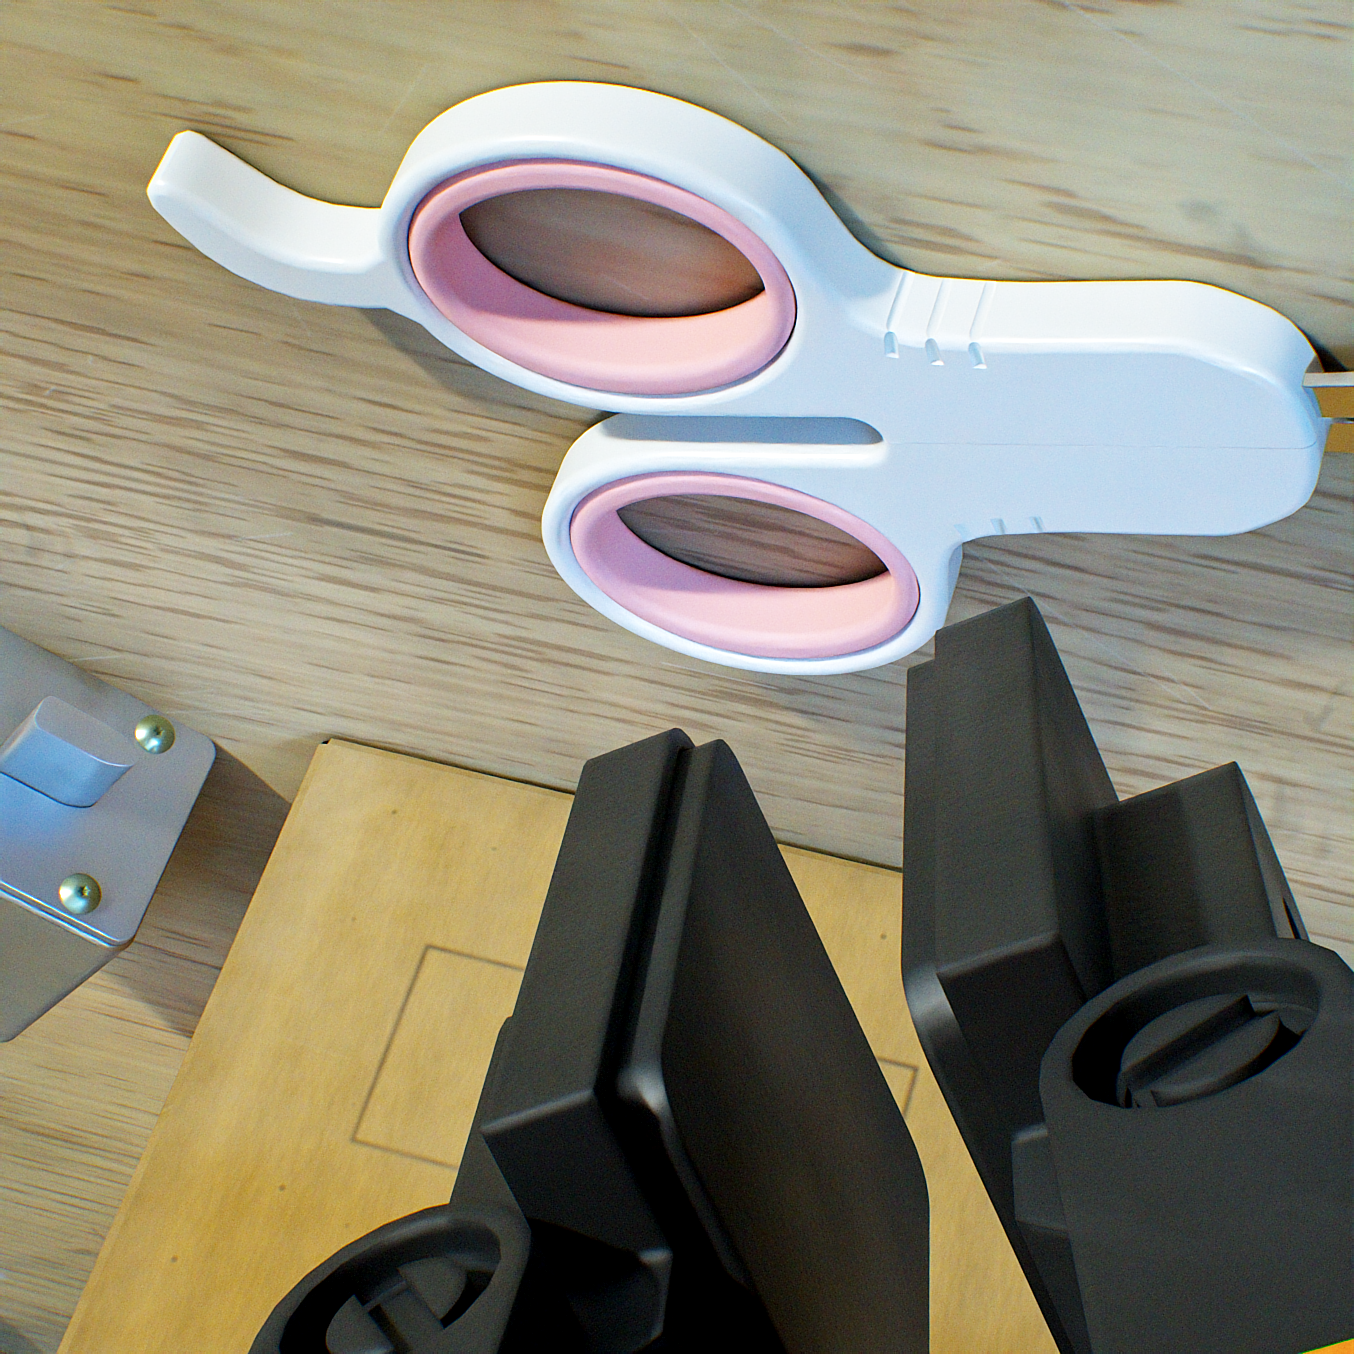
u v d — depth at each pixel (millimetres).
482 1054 304
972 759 125
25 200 260
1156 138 211
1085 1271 90
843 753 299
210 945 392
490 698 311
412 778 324
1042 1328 284
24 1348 604
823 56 215
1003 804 119
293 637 313
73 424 290
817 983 146
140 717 336
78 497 302
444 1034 305
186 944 394
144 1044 432
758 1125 125
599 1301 112
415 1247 113
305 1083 303
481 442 271
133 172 252
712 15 214
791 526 267
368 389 269
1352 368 226
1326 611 254
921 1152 295
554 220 240
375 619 305
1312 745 272
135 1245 294
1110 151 214
